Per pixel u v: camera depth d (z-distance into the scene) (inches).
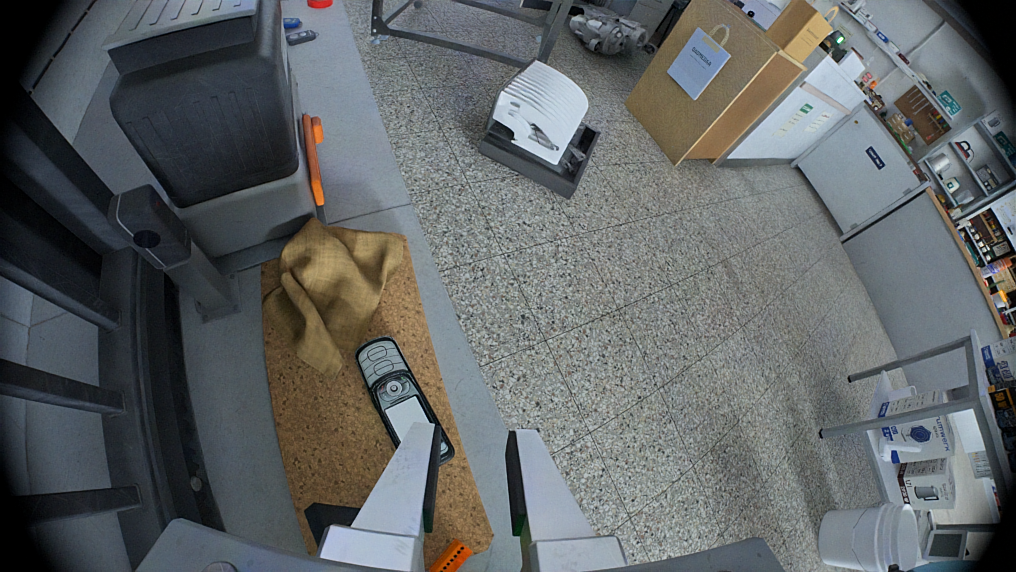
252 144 8.95
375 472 11.32
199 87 6.37
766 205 73.62
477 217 44.38
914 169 100.91
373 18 50.07
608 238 49.63
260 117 8.29
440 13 67.98
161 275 9.05
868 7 89.55
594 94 67.72
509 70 62.52
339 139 17.17
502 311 39.97
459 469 12.28
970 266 50.15
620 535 32.54
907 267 67.73
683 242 54.97
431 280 15.38
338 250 13.22
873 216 75.07
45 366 7.69
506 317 39.80
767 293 58.02
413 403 12.02
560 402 37.42
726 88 48.14
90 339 9.03
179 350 10.48
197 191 9.07
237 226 11.39
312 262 12.55
